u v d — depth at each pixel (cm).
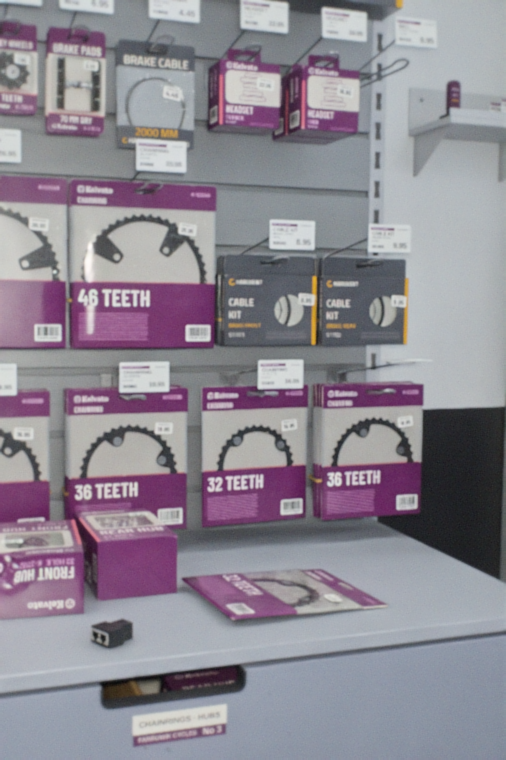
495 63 180.8
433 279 179.9
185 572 135.9
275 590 125.7
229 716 106.6
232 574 130.8
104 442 140.5
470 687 117.1
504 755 119.6
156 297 140.6
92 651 105.0
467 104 179.0
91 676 101.0
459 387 183.6
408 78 174.9
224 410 146.4
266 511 150.3
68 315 150.6
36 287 135.1
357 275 149.8
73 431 138.9
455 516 185.5
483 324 184.3
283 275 146.1
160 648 106.2
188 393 158.2
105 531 127.1
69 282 139.4
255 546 150.7
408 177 176.5
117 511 139.2
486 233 183.0
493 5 179.6
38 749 99.6
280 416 150.4
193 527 160.3
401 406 155.3
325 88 141.8
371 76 152.6
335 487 152.2
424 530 183.4
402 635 113.4
